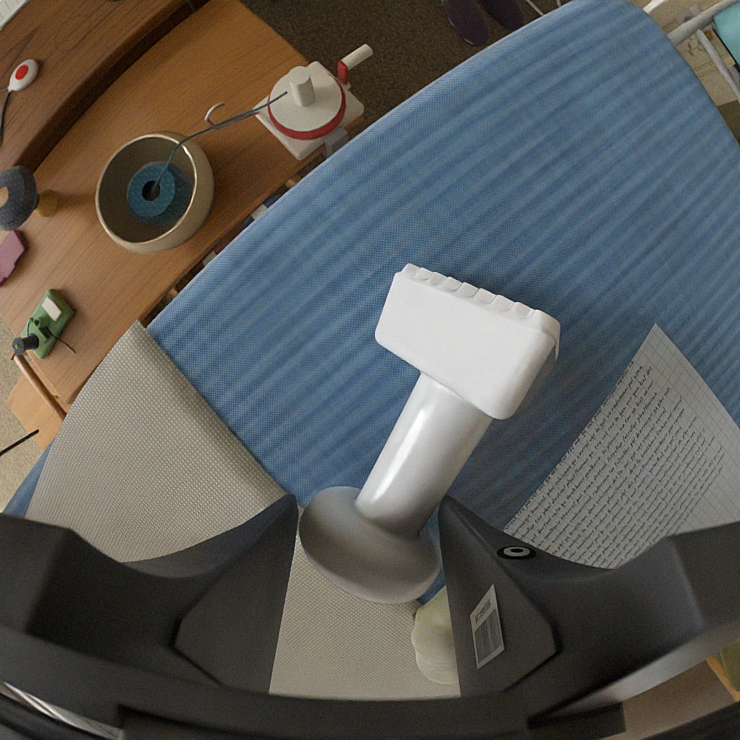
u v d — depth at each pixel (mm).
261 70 420
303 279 153
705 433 170
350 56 365
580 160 144
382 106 931
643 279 154
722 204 146
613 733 54
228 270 152
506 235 151
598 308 157
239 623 83
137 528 174
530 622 63
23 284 466
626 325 158
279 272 152
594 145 142
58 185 440
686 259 152
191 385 160
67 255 461
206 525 173
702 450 172
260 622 99
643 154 142
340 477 170
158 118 428
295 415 164
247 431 165
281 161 447
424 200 148
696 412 167
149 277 472
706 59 669
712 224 148
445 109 140
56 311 457
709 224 148
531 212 149
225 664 73
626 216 149
